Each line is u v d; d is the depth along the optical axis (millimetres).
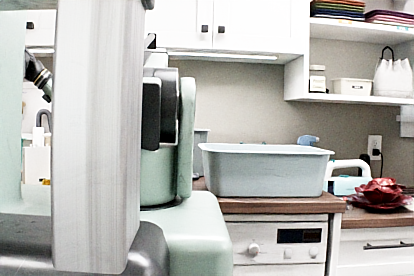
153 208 527
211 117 1877
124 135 312
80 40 306
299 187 1181
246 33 1553
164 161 547
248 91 1885
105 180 311
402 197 1476
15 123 486
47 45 1503
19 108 497
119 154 311
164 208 535
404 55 1828
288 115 1903
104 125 310
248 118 1890
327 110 1917
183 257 411
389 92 1692
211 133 1879
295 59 1711
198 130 1520
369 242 1339
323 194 1250
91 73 308
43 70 1198
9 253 316
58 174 309
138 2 344
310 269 1167
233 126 1886
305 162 1171
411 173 1964
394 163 1954
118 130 310
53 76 308
